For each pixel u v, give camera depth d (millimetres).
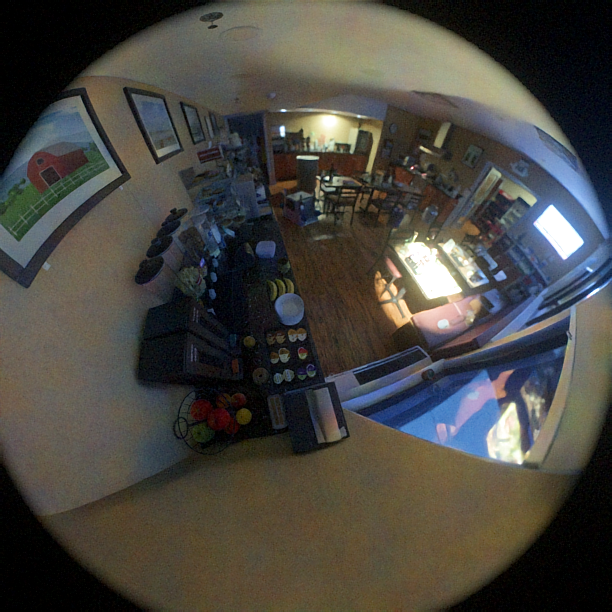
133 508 106
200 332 444
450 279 1218
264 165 5338
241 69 317
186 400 531
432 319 1321
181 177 676
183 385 544
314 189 3669
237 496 200
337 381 1127
